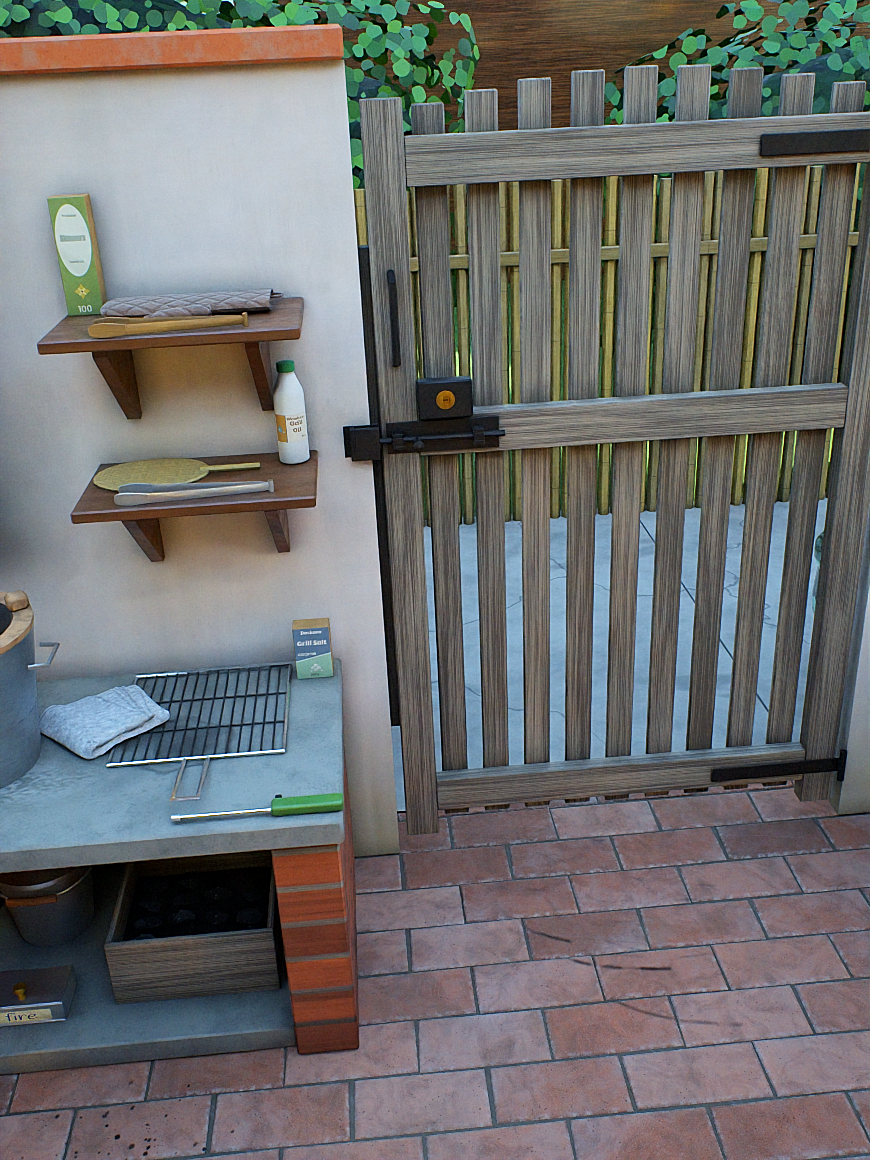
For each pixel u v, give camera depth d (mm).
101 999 2029
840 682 2357
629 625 2301
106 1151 1800
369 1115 1841
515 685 3078
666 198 3718
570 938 2189
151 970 1987
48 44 1705
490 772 2400
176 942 1965
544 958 2147
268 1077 1919
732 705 2406
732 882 2315
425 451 2059
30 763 1884
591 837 2475
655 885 2318
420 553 2150
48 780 1856
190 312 1753
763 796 2578
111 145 1795
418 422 2035
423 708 2300
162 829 1722
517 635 3344
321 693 2075
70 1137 1832
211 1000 2015
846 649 2324
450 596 2238
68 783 1845
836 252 2009
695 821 2504
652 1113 1820
